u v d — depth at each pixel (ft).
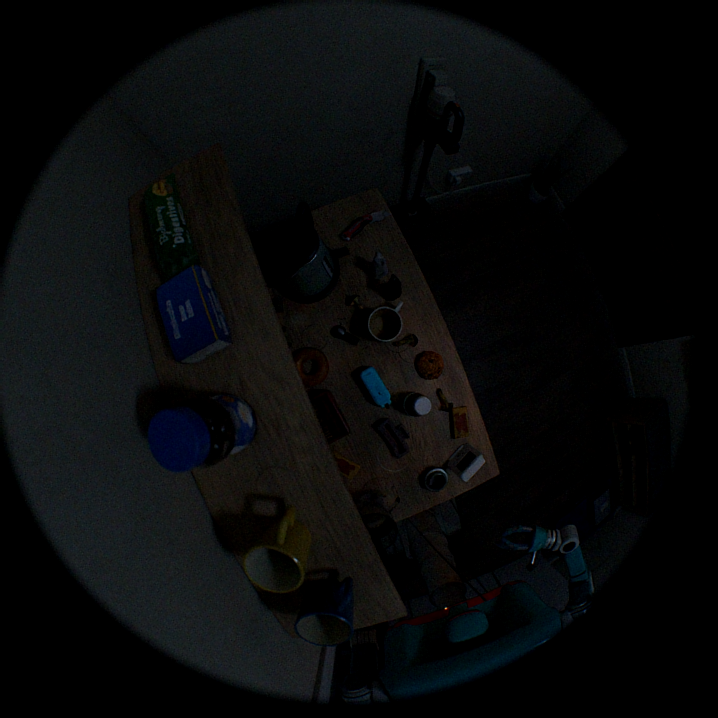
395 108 3.000
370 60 2.135
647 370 4.556
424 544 3.581
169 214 1.332
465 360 5.679
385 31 1.750
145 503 0.989
